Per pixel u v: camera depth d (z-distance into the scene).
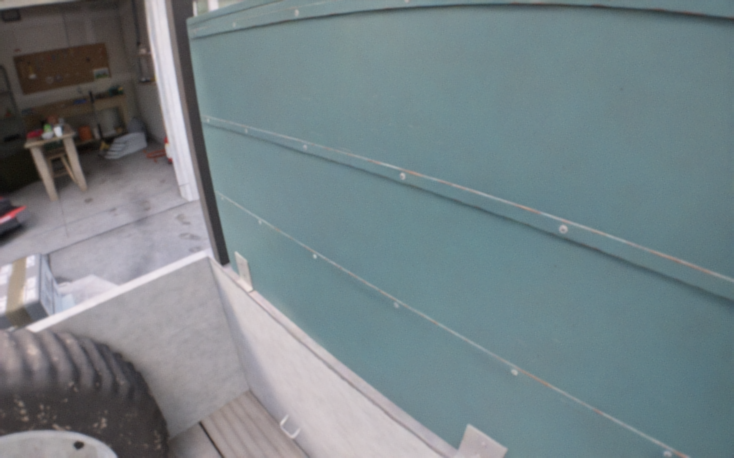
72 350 0.531
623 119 0.169
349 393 0.511
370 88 0.293
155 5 2.573
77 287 0.914
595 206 0.197
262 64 0.394
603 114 0.176
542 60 0.189
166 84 2.900
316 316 0.522
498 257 0.262
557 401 0.263
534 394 0.278
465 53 0.222
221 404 0.972
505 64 0.206
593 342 0.225
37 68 4.730
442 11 0.221
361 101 0.306
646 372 0.200
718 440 0.171
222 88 0.487
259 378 0.884
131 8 4.788
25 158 4.085
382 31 0.262
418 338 0.367
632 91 0.160
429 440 0.405
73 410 0.478
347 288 0.431
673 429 0.194
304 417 0.732
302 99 0.364
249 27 0.387
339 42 0.298
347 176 0.356
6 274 0.717
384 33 0.262
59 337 0.538
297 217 0.457
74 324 0.603
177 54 0.544
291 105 0.381
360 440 0.556
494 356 0.295
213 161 0.605
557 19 0.174
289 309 0.587
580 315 0.226
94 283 0.935
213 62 0.482
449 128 0.254
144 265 2.435
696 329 0.170
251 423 0.932
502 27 0.198
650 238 0.178
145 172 4.356
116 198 3.596
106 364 0.567
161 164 4.634
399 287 0.360
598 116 0.178
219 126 0.532
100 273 2.332
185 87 0.571
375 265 0.375
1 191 3.991
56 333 0.579
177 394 0.843
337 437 0.632
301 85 0.357
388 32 0.259
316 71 0.333
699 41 0.129
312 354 0.554
